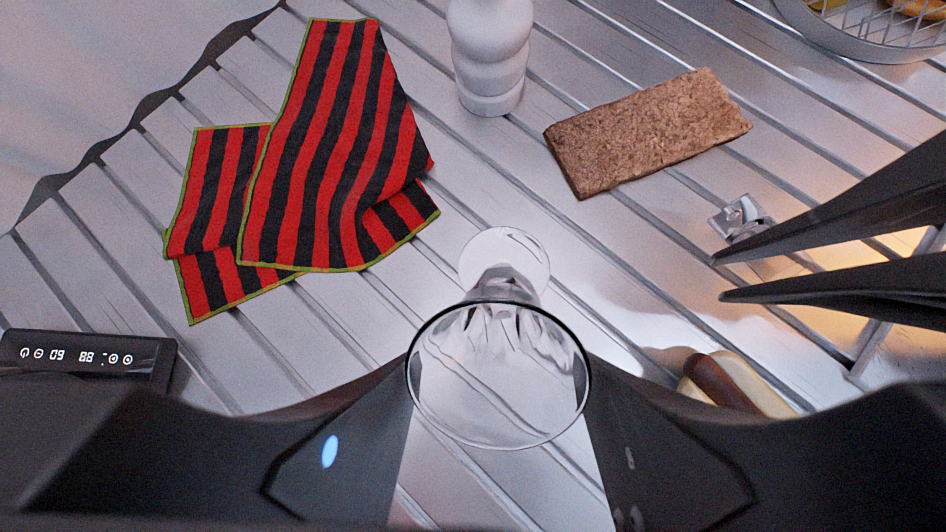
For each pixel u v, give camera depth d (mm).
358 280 332
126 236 356
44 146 350
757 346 299
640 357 314
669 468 69
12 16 291
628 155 339
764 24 379
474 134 364
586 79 373
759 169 343
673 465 68
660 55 383
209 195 361
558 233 333
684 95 352
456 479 286
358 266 333
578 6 407
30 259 359
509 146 359
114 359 303
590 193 332
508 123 365
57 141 358
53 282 357
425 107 375
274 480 54
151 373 298
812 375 292
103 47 343
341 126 371
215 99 392
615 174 336
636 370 300
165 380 309
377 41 384
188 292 336
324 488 69
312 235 341
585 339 308
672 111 349
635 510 85
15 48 297
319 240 340
